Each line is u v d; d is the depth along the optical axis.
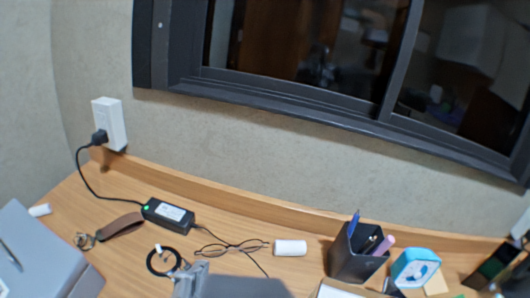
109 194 0.411
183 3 0.305
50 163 0.459
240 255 0.363
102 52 0.349
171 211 0.383
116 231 0.318
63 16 0.314
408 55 0.288
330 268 0.347
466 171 0.318
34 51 0.311
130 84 0.373
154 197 0.404
